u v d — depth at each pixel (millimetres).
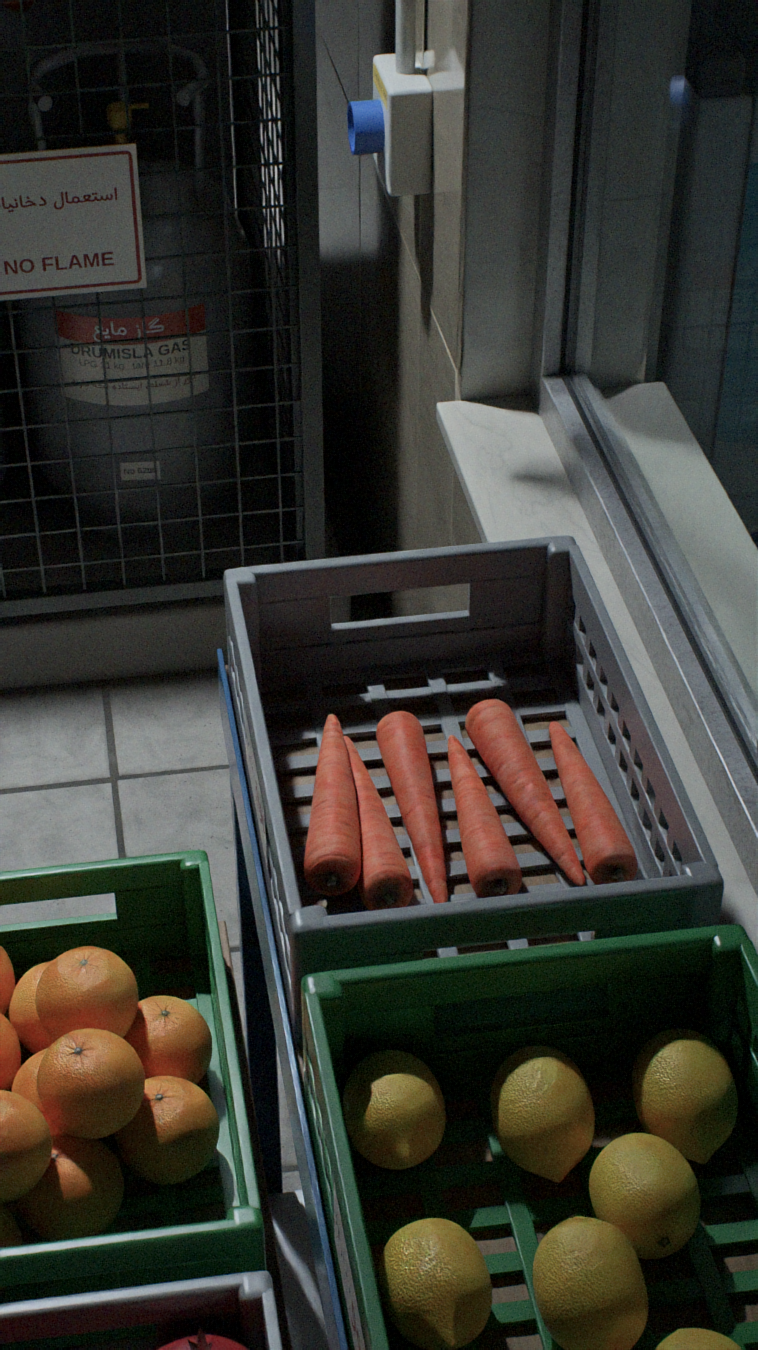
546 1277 1012
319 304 2324
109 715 2566
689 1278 1059
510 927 1152
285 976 1221
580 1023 1153
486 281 1952
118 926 1601
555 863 1305
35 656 2577
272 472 2809
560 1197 1101
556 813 1313
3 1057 1465
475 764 1393
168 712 2564
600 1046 1167
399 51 1990
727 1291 1052
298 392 2424
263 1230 1298
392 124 1990
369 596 2746
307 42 2133
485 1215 1094
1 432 2653
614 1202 1044
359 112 2016
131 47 2486
